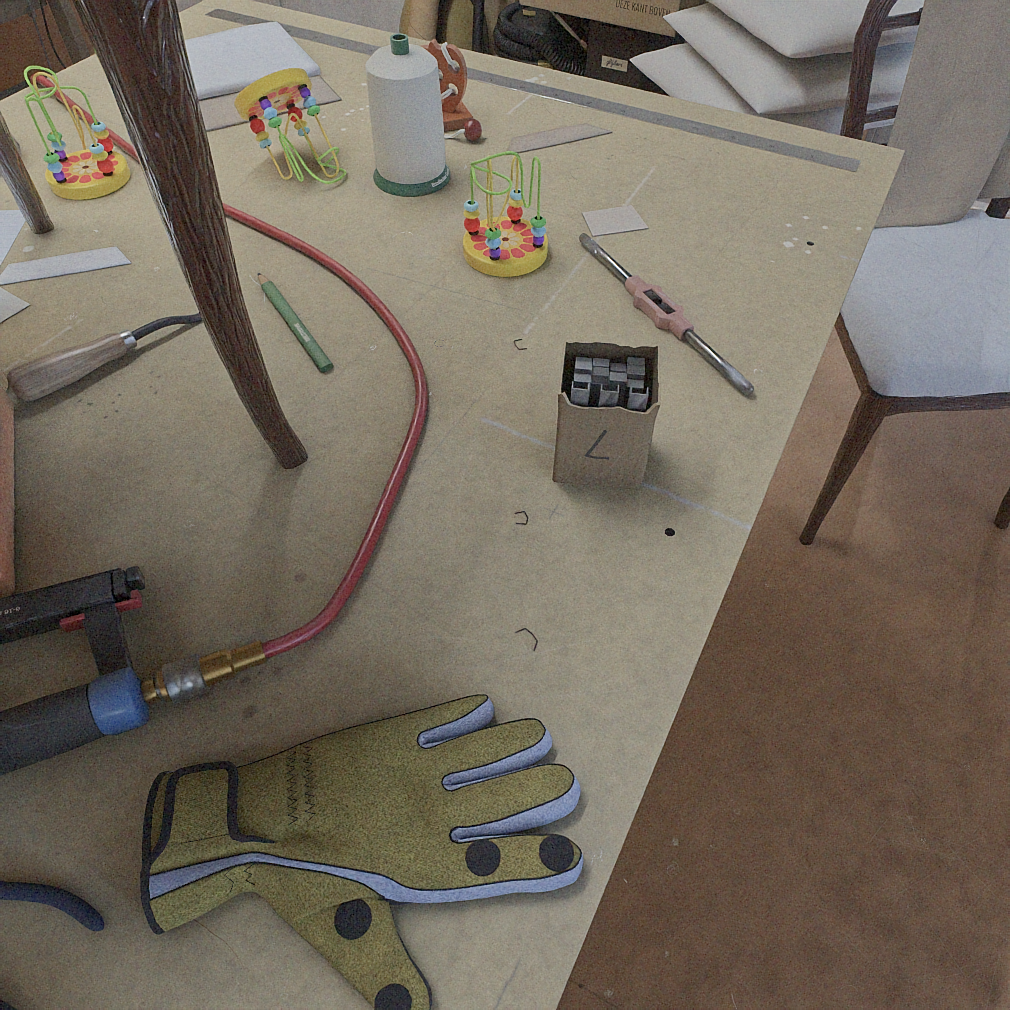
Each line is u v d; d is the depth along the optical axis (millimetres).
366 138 983
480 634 544
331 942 413
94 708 472
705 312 769
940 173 1412
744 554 1573
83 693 476
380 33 1186
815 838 1233
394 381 705
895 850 1222
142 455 647
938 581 1535
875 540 1597
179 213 459
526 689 519
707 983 1109
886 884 1192
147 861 427
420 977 406
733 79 1652
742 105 1718
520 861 438
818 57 1603
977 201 2398
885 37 1542
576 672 527
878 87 1612
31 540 593
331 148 889
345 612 555
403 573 576
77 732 471
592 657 534
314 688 519
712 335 747
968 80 1311
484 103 1044
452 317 762
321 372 712
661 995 1100
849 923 1158
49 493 621
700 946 1138
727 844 1227
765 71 1596
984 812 1259
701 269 813
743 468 642
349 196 898
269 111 855
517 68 1112
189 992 411
